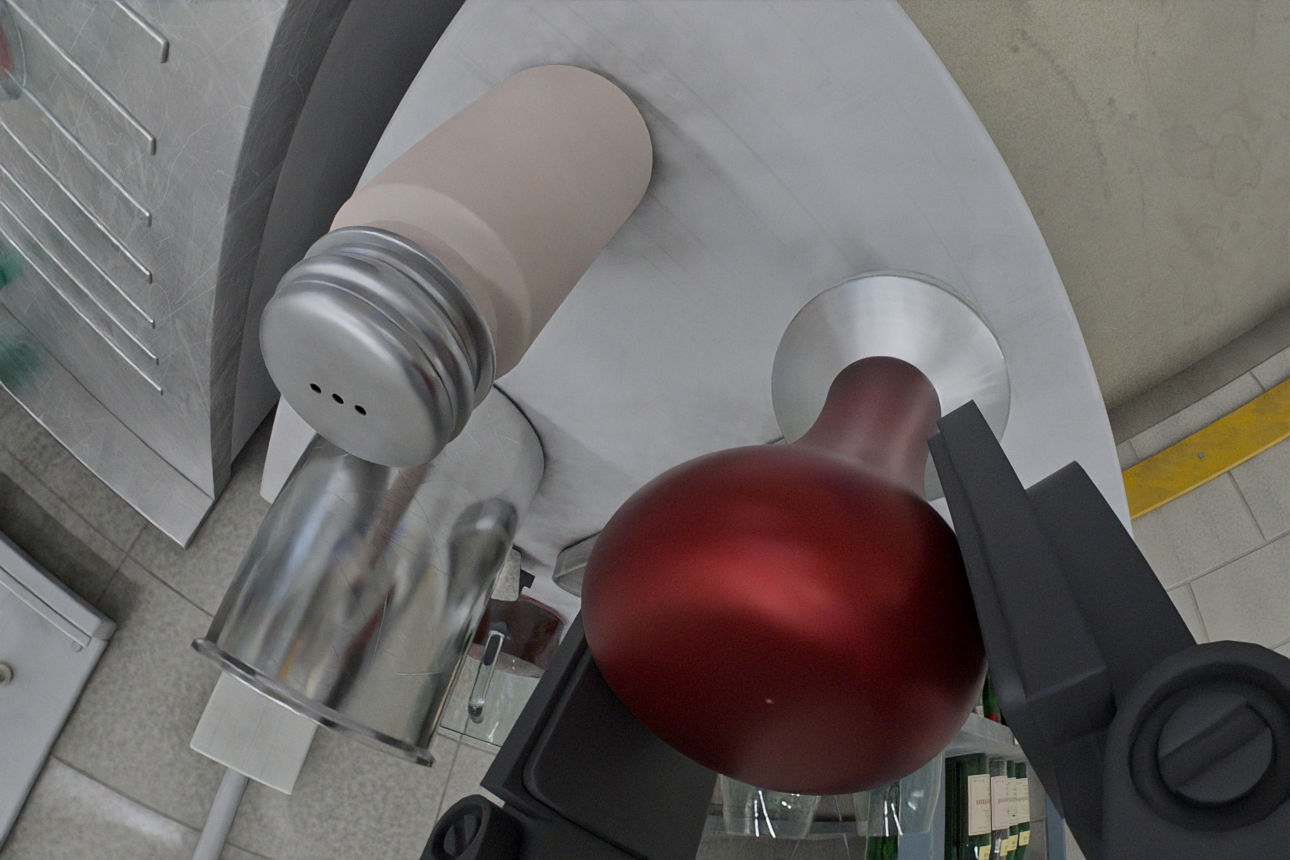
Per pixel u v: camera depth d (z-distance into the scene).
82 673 0.204
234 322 0.215
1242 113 0.575
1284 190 0.629
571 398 0.221
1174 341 0.998
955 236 0.144
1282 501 0.653
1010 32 0.667
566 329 0.196
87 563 0.256
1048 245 0.939
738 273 0.168
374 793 0.357
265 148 0.138
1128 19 0.563
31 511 0.227
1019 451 0.202
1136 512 0.972
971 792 0.536
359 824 0.326
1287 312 0.797
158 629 0.286
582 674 0.059
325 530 0.149
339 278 0.060
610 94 0.120
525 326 0.088
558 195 0.092
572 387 0.217
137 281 0.176
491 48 0.125
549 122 0.098
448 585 0.171
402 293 0.062
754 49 0.118
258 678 0.108
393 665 0.140
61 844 0.128
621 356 0.201
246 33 0.095
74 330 0.228
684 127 0.137
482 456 0.203
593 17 0.117
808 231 0.153
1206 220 0.762
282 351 0.063
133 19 0.084
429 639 0.156
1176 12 0.512
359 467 0.169
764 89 0.125
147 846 0.179
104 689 0.222
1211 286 0.861
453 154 0.079
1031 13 0.628
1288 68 0.465
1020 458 0.205
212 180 0.132
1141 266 0.897
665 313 0.184
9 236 0.166
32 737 0.148
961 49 0.718
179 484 0.348
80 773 0.170
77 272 0.180
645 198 0.154
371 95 0.188
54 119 0.108
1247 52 0.491
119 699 0.228
